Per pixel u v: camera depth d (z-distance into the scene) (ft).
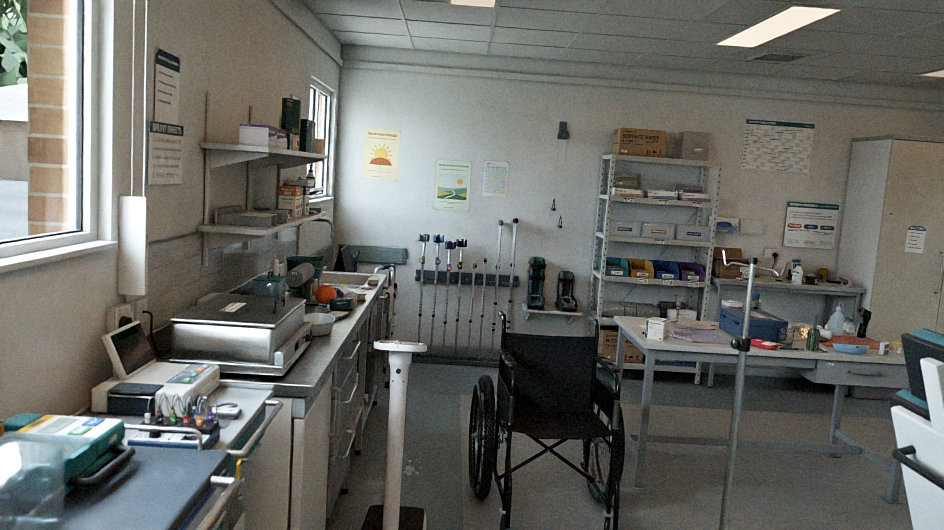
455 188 20.588
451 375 19.314
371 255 20.699
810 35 15.041
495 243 20.818
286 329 8.369
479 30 16.881
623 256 20.959
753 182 20.806
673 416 17.131
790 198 20.888
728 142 20.654
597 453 13.022
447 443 14.449
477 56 20.194
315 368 8.407
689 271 20.223
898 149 18.826
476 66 20.225
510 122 20.429
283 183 14.273
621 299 21.105
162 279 8.568
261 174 12.651
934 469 6.031
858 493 13.366
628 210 20.807
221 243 9.881
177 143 8.679
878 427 17.358
